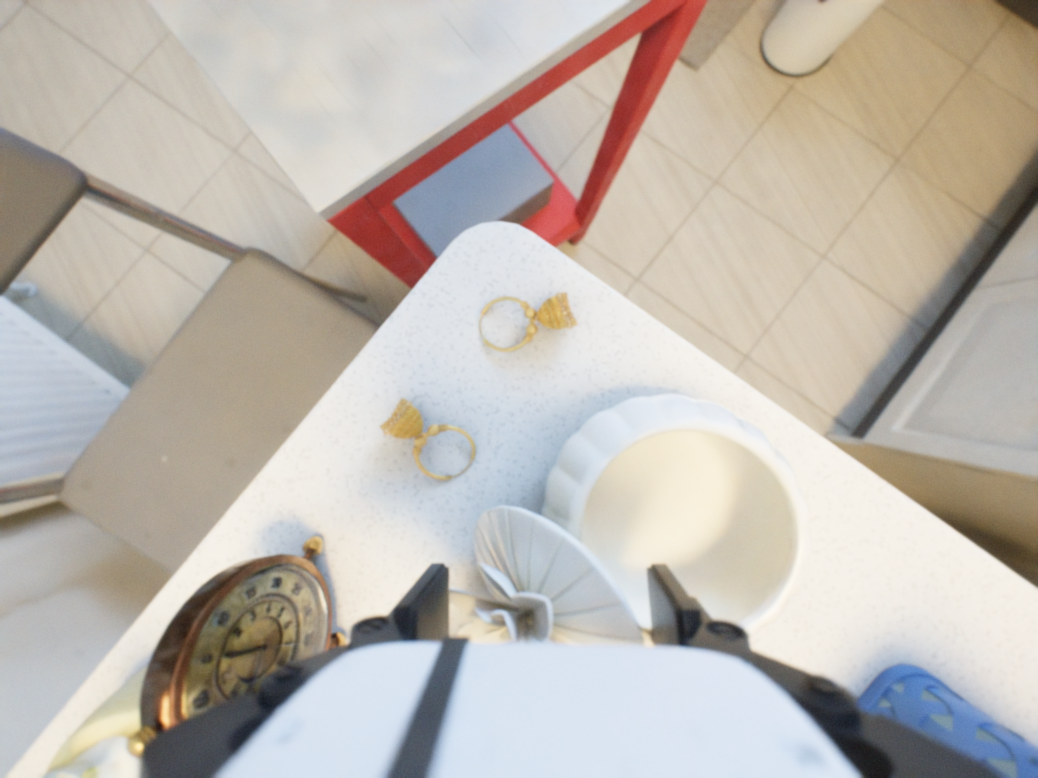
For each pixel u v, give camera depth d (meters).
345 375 0.198
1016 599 0.197
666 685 0.073
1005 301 0.777
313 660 0.107
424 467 0.196
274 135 0.267
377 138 0.268
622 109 0.478
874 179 0.987
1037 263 0.767
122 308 0.943
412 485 0.196
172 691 0.123
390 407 0.198
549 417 0.198
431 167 0.305
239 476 0.453
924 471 0.759
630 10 0.287
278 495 0.194
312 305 0.465
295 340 0.462
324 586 0.185
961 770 0.071
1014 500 0.642
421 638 0.123
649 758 0.056
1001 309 0.770
